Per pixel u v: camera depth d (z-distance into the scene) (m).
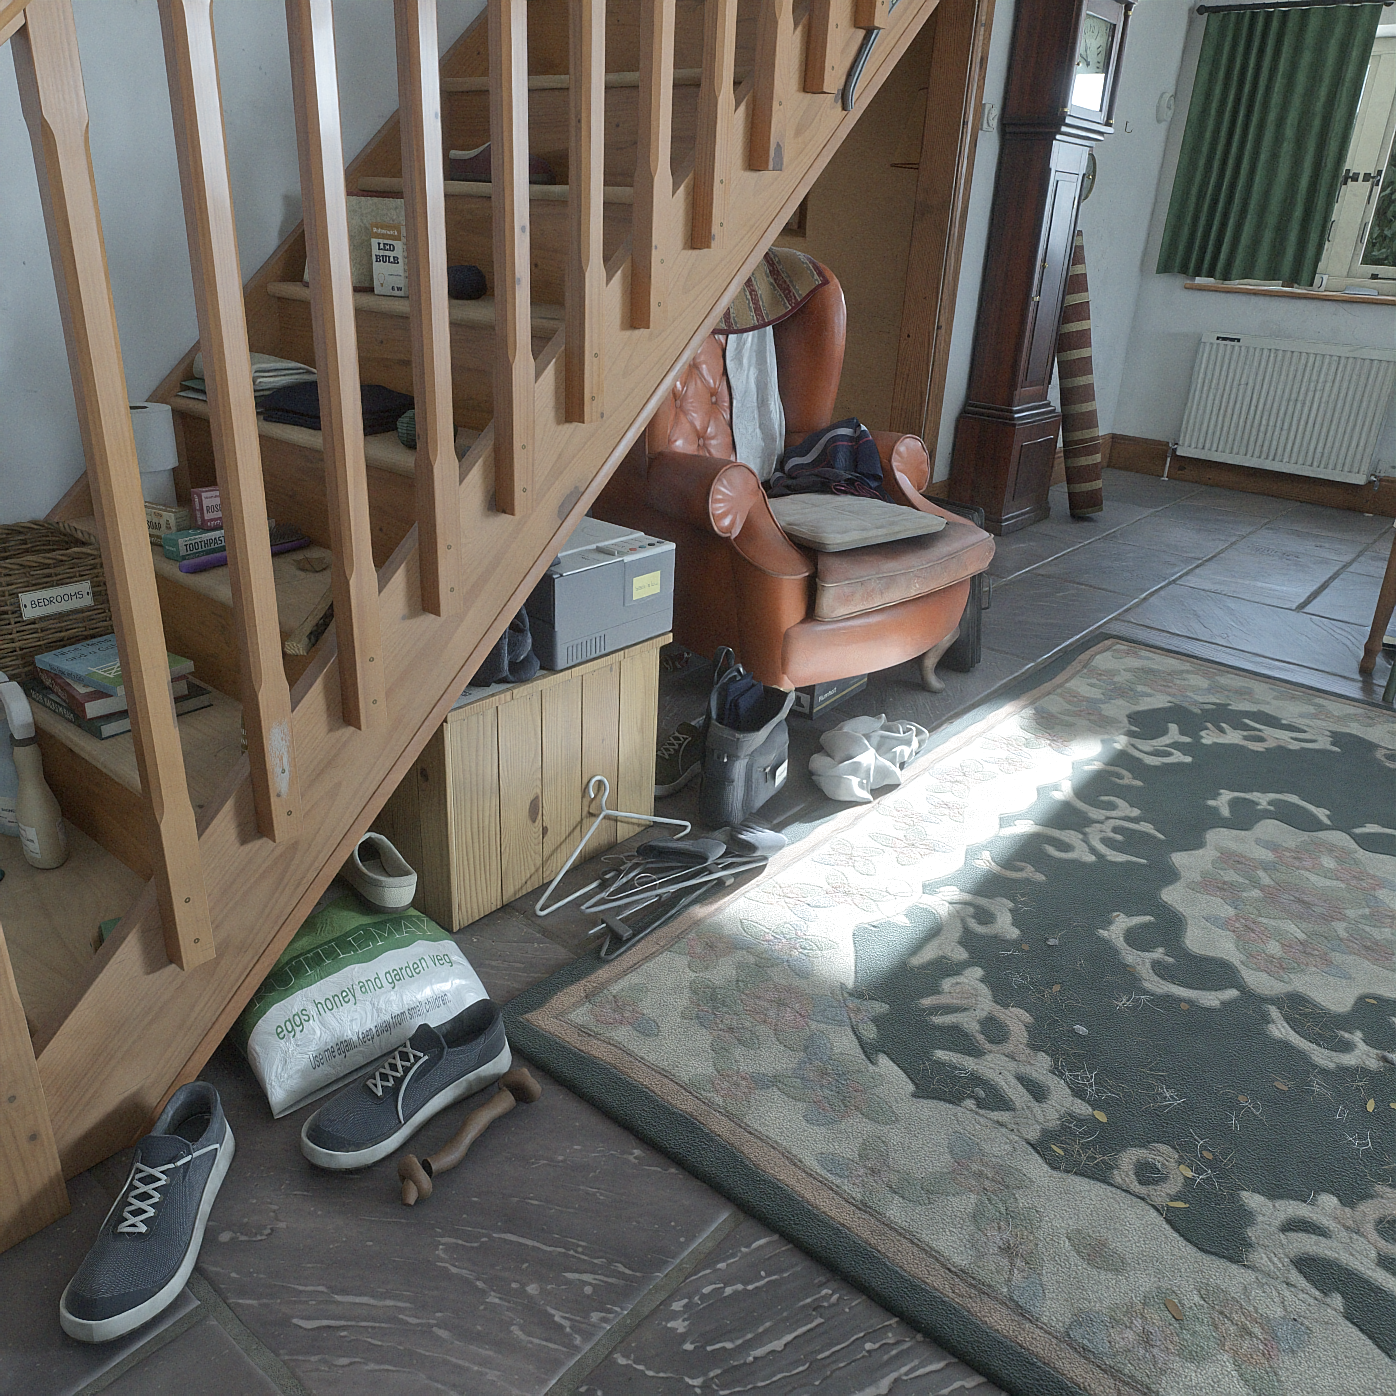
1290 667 3.253
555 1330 1.211
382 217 1.984
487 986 1.737
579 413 1.608
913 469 2.823
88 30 1.779
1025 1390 1.163
